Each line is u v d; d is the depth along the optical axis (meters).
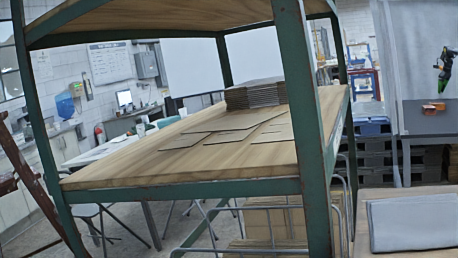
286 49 0.456
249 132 0.802
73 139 4.095
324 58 16.519
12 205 3.159
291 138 0.676
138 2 0.681
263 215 1.637
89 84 5.036
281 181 0.543
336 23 1.463
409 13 2.145
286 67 0.467
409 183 1.594
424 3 2.064
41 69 4.090
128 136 2.926
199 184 0.592
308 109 0.481
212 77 4.440
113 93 5.649
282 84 1.170
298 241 1.413
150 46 6.615
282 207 1.240
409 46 2.239
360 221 0.528
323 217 0.539
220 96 9.722
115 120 5.299
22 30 0.581
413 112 1.951
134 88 6.218
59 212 0.744
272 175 0.550
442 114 1.800
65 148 3.961
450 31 2.075
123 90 5.563
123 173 0.679
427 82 2.297
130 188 0.646
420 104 2.172
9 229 3.155
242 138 0.754
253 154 0.624
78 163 2.323
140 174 0.643
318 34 16.533
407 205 0.529
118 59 5.714
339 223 1.194
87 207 2.221
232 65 4.294
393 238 0.438
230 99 1.231
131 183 0.647
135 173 0.658
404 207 0.525
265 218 1.640
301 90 0.473
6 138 1.146
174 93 4.696
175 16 0.979
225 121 1.012
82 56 4.869
